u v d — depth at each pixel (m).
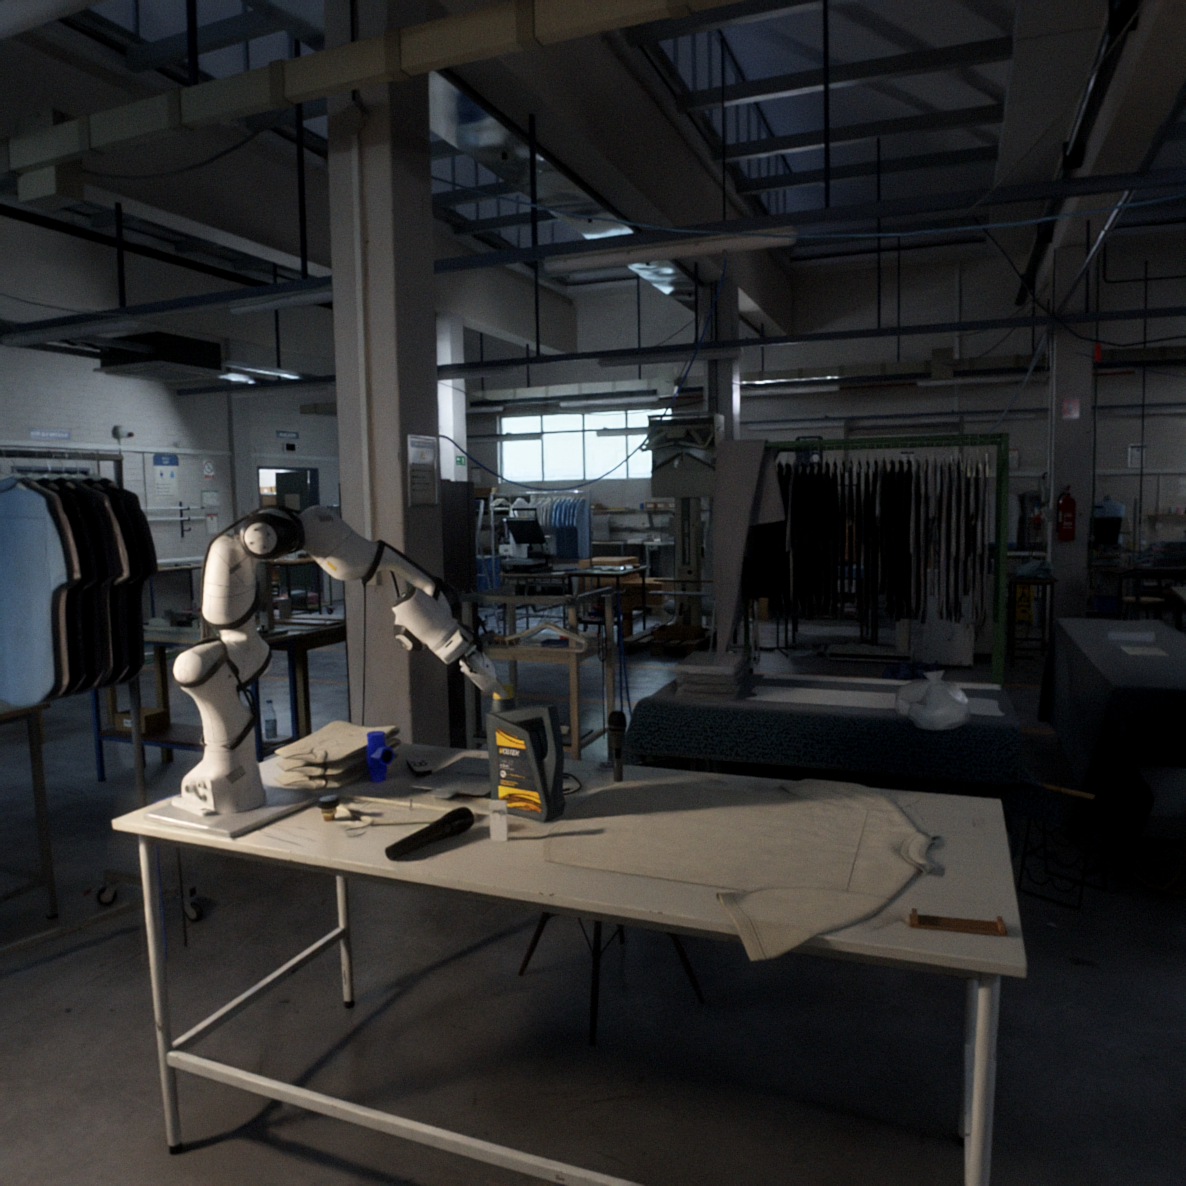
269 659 2.120
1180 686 3.516
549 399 13.529
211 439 12.349
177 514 11.823
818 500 5.117
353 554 2.003
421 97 4.053
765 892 1.589
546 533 11.199
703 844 1.820
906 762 3.001
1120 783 3.461
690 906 1.549
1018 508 12.435
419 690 4.147
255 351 13.099
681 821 1.950
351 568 2.005
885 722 3.043
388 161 3.850
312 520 1.982
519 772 2.002
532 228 5.550
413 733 4.106
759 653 8.376
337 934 2.702
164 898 3.313
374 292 3.939
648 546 14.083
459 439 11.455
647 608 12.931
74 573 2.827
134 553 3.053
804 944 1.443
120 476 3.275
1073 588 8.854
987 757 2.893
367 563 2.022
